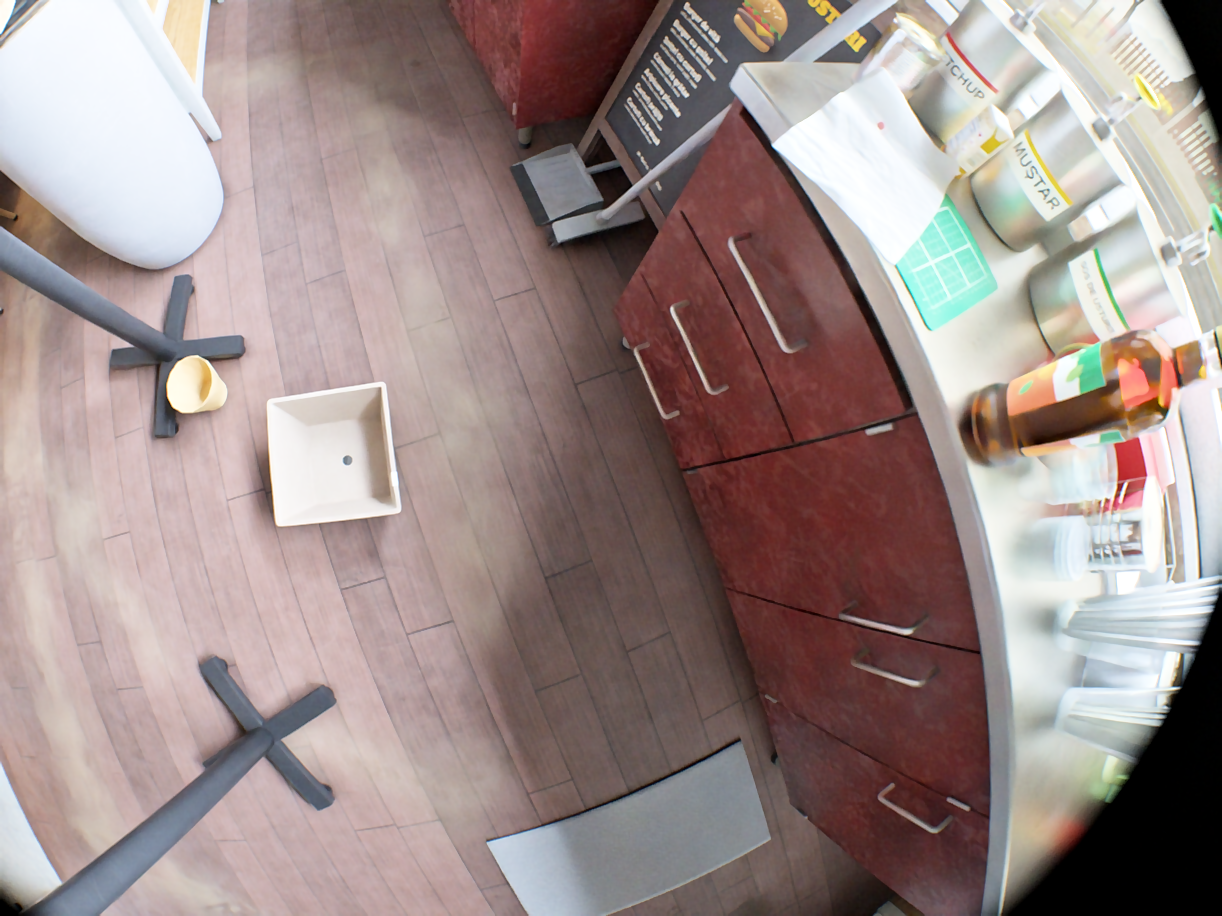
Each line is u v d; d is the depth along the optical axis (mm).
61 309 1243
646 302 945
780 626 741
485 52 1294
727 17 788
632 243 1378
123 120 804
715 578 1108
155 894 659
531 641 1052
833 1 573
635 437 1210
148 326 1032
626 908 789
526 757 956
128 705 899
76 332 1222
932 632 376
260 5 1730
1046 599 263
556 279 1331
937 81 381
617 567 1113
